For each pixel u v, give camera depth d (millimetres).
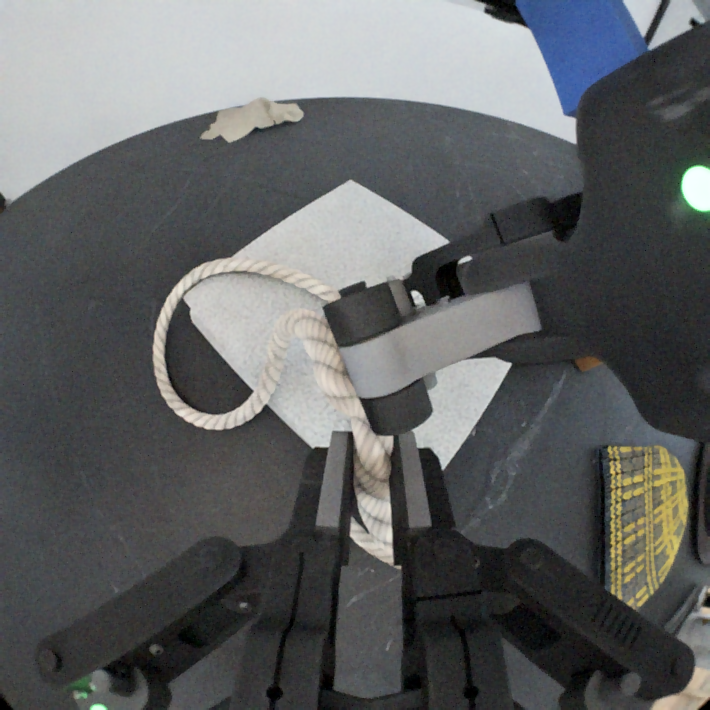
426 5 288
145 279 269
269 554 50
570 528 200
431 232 271
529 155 481
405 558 54
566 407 253
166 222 305
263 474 209
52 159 342
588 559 184
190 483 197
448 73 453
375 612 168
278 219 314
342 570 183
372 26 339
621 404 260
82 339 232
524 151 485
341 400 84
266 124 415
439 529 52
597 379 270
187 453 207
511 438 236
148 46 248
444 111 518
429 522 55
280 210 321
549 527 202
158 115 407
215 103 438
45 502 154
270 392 185
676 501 171
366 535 188
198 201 322
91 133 355
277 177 348
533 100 501
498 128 523
